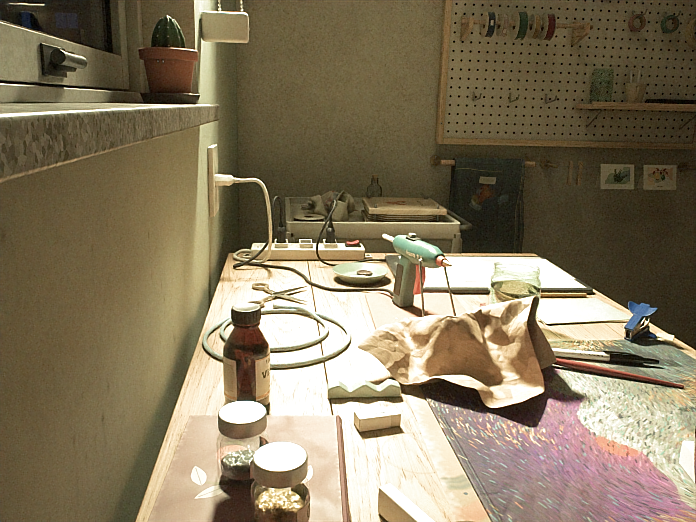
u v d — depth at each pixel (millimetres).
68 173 364
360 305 970
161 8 881
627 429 607
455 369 710
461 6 1722
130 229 514
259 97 1750
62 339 354
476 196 1794
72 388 371
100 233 428
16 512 293
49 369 334
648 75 1823
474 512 481
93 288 413
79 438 384
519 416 627
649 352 804
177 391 747
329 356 762
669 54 1814
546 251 1952
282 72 1740
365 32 1736
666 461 554
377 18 1730
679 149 1914
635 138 1866
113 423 462
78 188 382
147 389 579
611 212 1942
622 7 1767
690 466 529
